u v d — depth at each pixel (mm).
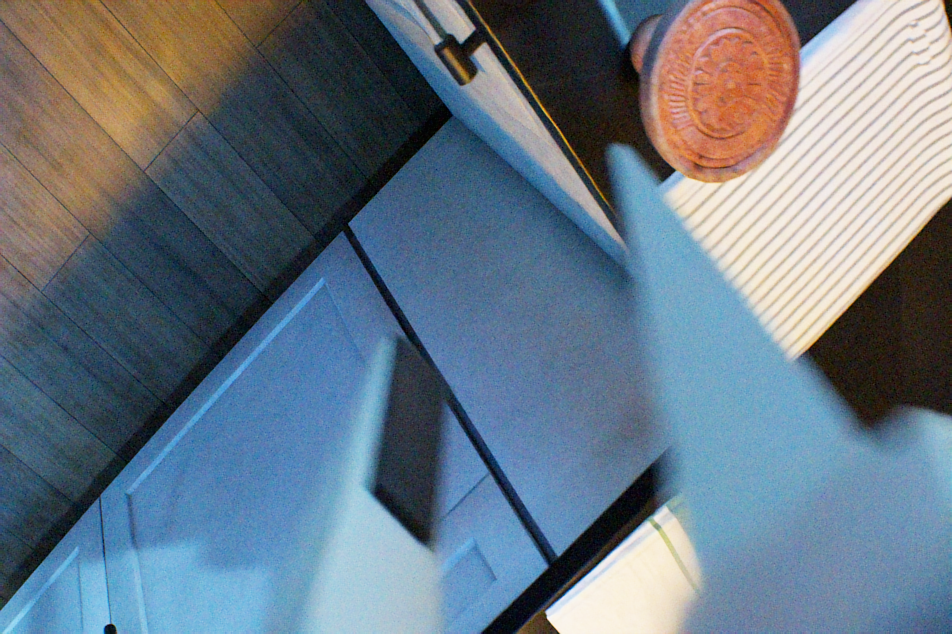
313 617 95
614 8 635
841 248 798
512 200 1281
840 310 831
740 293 78
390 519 117
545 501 950
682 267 90
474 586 952
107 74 1386
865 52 720
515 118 960
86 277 1503
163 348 1605
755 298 781
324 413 1284
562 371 1040
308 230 1619
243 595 1171
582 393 1003
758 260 767
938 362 929
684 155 592
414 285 1311
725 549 58
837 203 776
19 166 1388
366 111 1571
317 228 1624
